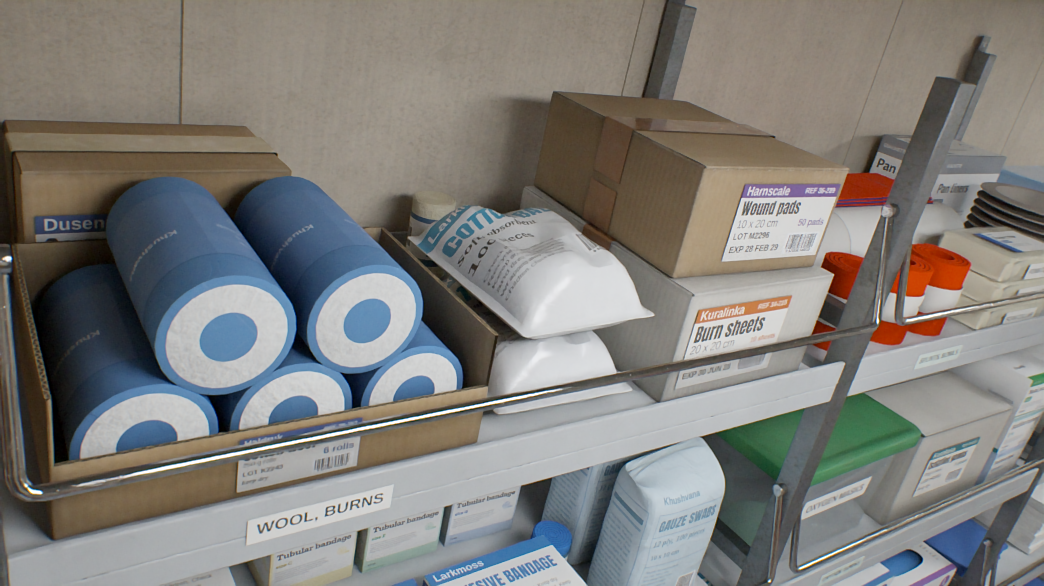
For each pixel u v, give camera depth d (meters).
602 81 1.139
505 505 1.151
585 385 0.658
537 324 0.702
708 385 0.871
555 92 0.955
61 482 0.448
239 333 0.558
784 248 0.878
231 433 0.568
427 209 0.960
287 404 0.607
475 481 0.672
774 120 1.384
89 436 0.530
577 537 1.110
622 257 0.861
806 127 1.441
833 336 0.850
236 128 0.848
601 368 0.788
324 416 0.606
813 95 1.412
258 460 0.588
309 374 0.605
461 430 0.694
